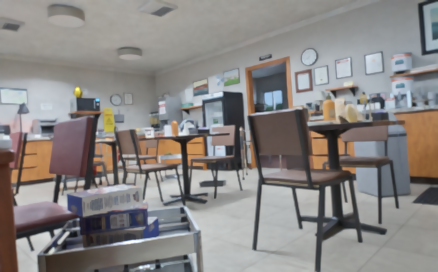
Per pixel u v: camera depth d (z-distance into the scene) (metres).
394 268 1.423
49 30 4.719
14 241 0.460
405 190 2.852
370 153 2.896
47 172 5.590
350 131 2.615
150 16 4.429
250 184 4.021
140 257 0.812
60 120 6.420
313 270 1.454
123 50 5.777
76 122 1.263
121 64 7.077
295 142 1.547
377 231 1.882
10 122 5.776
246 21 4.868
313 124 1.865
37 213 1.142
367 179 2.973
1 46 5.313
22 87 5.949
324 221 2.129
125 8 4.110
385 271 1.399
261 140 1.717
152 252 0.821
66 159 1.280
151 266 1.054
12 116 5.804
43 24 4.472
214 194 3.267
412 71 3.776
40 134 5.709
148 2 3.934
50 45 5.424
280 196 3.160
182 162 3.239
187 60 7.095
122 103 7.472
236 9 4.375
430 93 3.821
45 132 5.904
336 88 4.453
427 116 3.200
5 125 5.379
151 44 5.733
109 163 6.458
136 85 7.781
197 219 2.482
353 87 4.398
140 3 3.988
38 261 0.751
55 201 1.403
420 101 3.284
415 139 3.287
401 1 4.002
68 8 3.881
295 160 4.738
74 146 1.241
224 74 6.349
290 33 5.203
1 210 0.456
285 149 1.606
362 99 1.687
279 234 1.994
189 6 4.175
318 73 4.864
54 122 5.995
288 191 3.394
